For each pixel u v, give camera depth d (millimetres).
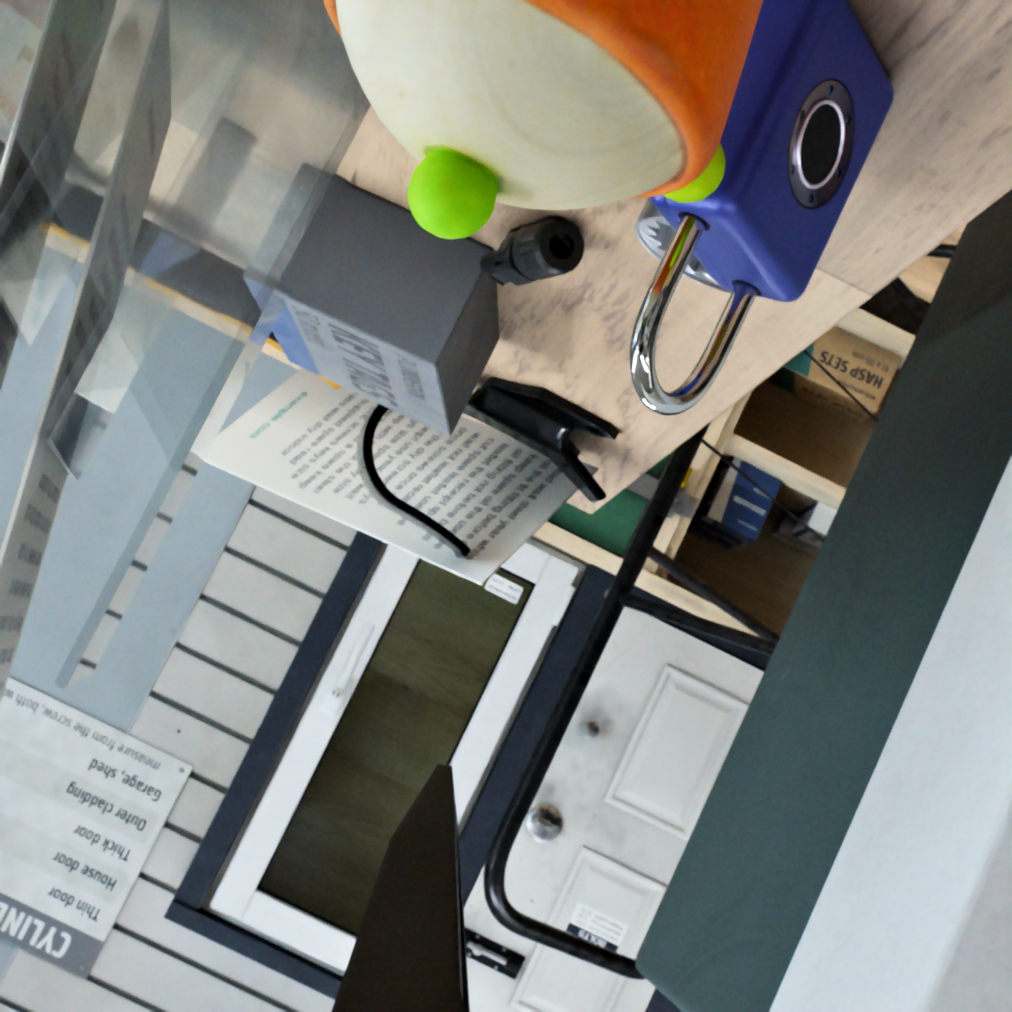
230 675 3061
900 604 808
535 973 2665
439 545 832
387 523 851
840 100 345
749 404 3210
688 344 610
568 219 543
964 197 399
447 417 684
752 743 958
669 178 285
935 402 926
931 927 377
